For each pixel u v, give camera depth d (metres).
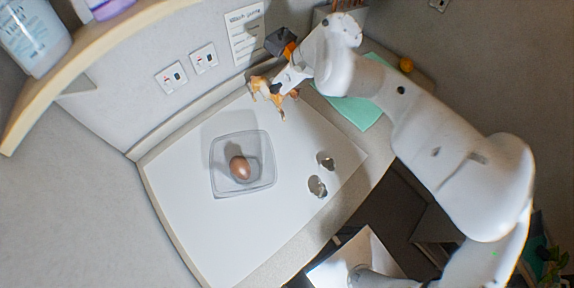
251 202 0.486
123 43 0.293
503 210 0.071
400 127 0.163
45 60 0.100
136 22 0.151
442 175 0.124
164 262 0.318
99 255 0.165
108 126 0.386
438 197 0.134
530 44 0.242
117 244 0.223
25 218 0.068
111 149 0.412
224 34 0.494
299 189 0.507
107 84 0.320
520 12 0.216
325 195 0.481
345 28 0.238
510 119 0.473
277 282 0.382
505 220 0.068
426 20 0.618
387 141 0.591
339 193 0.503
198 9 0.377
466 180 0.103
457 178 0.110
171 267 0.327
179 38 0.400
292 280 1.056
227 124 0.611
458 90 0.684
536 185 0.387
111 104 0.360
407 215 1.266
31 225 0.073
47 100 0.104
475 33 0.452
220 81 0.625
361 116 0.635
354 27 0.249
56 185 0.151
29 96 0.091
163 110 0.519
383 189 1.387
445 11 0.511
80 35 0.154
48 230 0.097
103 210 0.244
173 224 0.441
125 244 0.244
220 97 0.659
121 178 0.386
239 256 0.412
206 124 0.610
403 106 0.225
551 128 0.261
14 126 0.069
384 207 1.311
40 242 0.075
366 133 0.605
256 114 0.633
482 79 0.536
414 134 0.149
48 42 0.094
